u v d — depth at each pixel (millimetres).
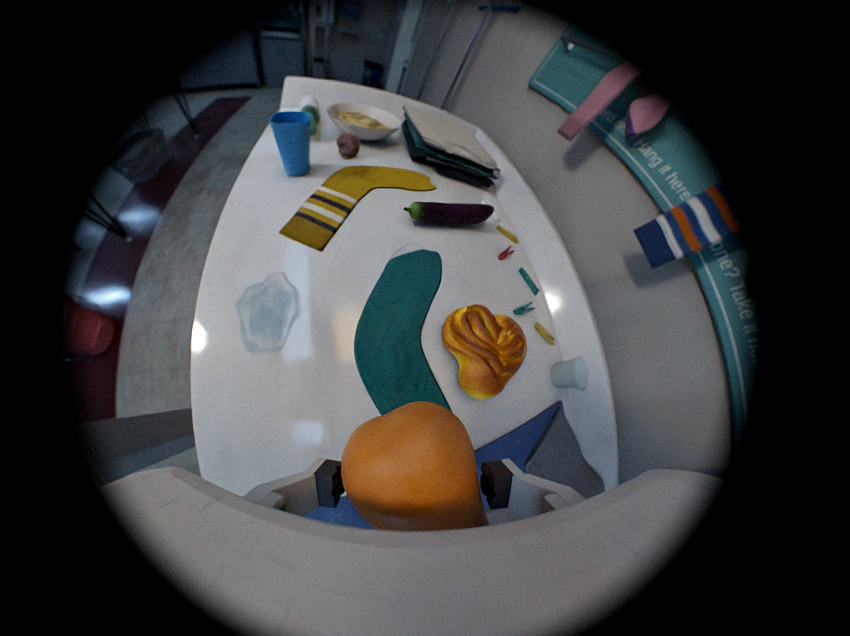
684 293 167
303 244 227
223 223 190
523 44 235
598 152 240
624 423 275
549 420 291
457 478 55
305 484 58
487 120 496
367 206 282
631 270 256
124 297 526
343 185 273
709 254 114
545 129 329
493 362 218
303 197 246
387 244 273
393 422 72
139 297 576
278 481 52
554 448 273
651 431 216
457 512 51
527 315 345
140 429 189
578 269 374
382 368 215
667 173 135
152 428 218
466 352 221
